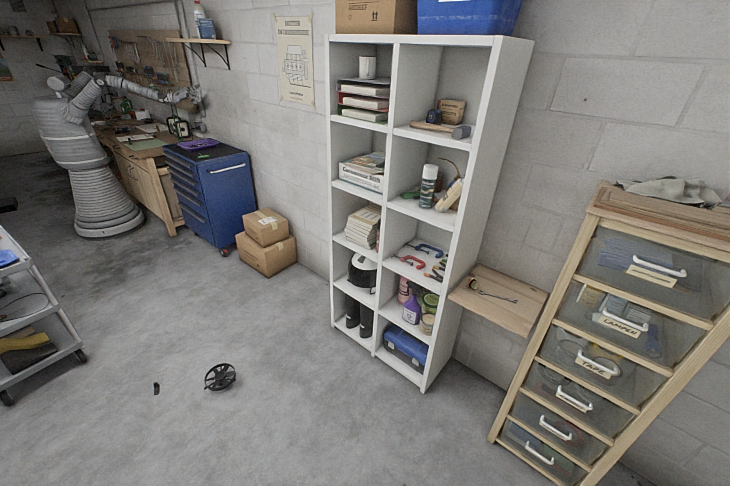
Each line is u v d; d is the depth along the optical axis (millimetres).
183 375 1943
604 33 1077
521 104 1315
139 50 3509
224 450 1594
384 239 1637
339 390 1898
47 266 2809
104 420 1697
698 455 1368
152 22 3160
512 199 1485
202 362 2027
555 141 1286
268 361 2053
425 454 1614
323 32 1839
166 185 3112
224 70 2643
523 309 1420
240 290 2633
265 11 2082
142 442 1612
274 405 1803
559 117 1247
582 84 1163
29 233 3263
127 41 3634
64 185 4345
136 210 3417
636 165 1149
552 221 1405
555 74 1205
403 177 1561
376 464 1566
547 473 1506
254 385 1904
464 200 1252
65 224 3447
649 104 1068
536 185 1393
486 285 1558
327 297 2600
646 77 1049
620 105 1117
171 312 2390
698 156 1039
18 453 1548
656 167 1115
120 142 3109
